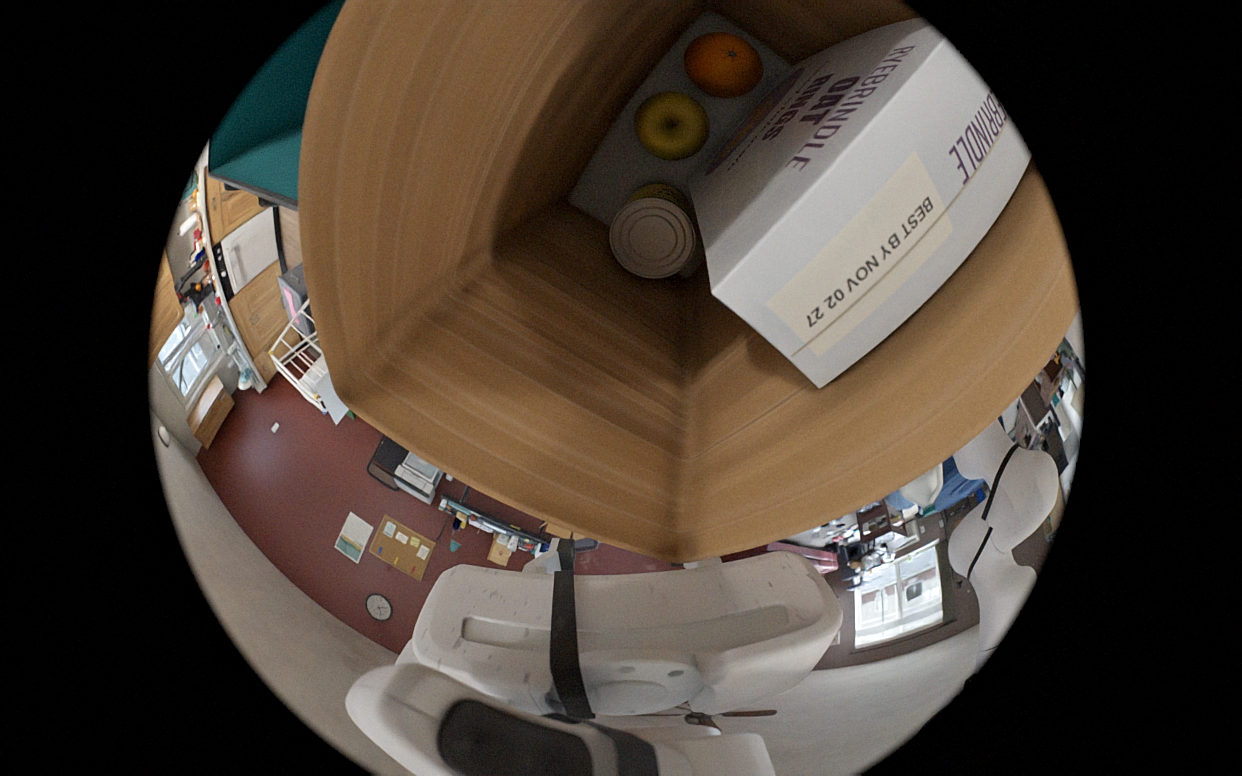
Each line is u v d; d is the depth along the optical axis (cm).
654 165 28.4
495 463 12.2
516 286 19.5
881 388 8.7
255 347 145.2
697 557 13.2
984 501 15.6
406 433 10.6
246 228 82.2
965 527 17.4
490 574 12.5
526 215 22.8
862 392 9.6
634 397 19.5
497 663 7.0
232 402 127.2
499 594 11.1
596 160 29.0
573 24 6.6
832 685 157.5
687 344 27.3
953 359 5.8
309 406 216.2
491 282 18.4
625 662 6.7
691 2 10.3
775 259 7.6
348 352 8.8
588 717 6.4
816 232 6.7
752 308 8.9
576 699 6.1
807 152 6.8
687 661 7.0
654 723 140.3
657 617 10.0
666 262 25.8
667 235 24.0
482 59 5.2
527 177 17.1
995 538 9.8
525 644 8.5
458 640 7.7
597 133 23.6
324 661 47.9
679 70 19.9
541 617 10.0
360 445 236.9
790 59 14.8
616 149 27.7
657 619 9.8
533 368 16.4
